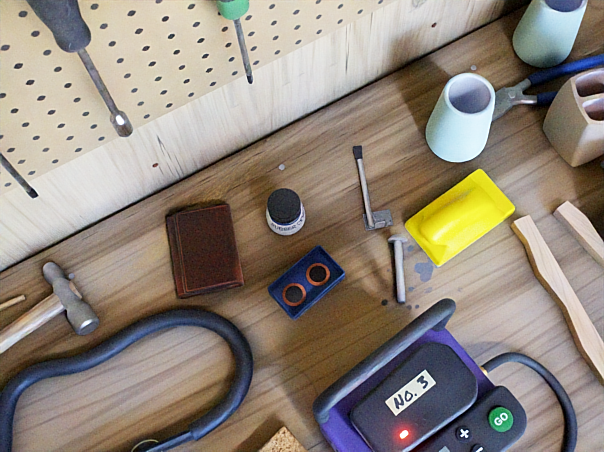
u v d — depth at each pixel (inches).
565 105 35.11
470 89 36.05
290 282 35.74
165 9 24.89
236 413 33.71
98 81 23.34
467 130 34.94
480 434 28.67
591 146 35.35
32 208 33.28
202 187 37.70
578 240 36.07
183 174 37.86
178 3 24.97
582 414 33.33
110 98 24.30
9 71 23.60
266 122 37.69
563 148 36.82
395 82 39.59
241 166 38.06
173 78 28.43
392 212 36.97
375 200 37.22
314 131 38.67
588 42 40.18
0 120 25.37
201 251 35.72
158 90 28.59
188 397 34.01
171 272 36.15
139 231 36.94
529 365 33.53
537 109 38.81
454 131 35.25
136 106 28.74
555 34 37.03
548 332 34.67
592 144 35.17
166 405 33.91
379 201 37.20
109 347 34.10
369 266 36.01
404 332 26.79
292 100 37.13
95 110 27.62
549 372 33.56
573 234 36.14
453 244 35.49
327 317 35.17
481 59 39.96
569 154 36.66
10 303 35.52
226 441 33.29
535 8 36.73
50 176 31.86
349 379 26.22
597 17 40.73
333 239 36.55
